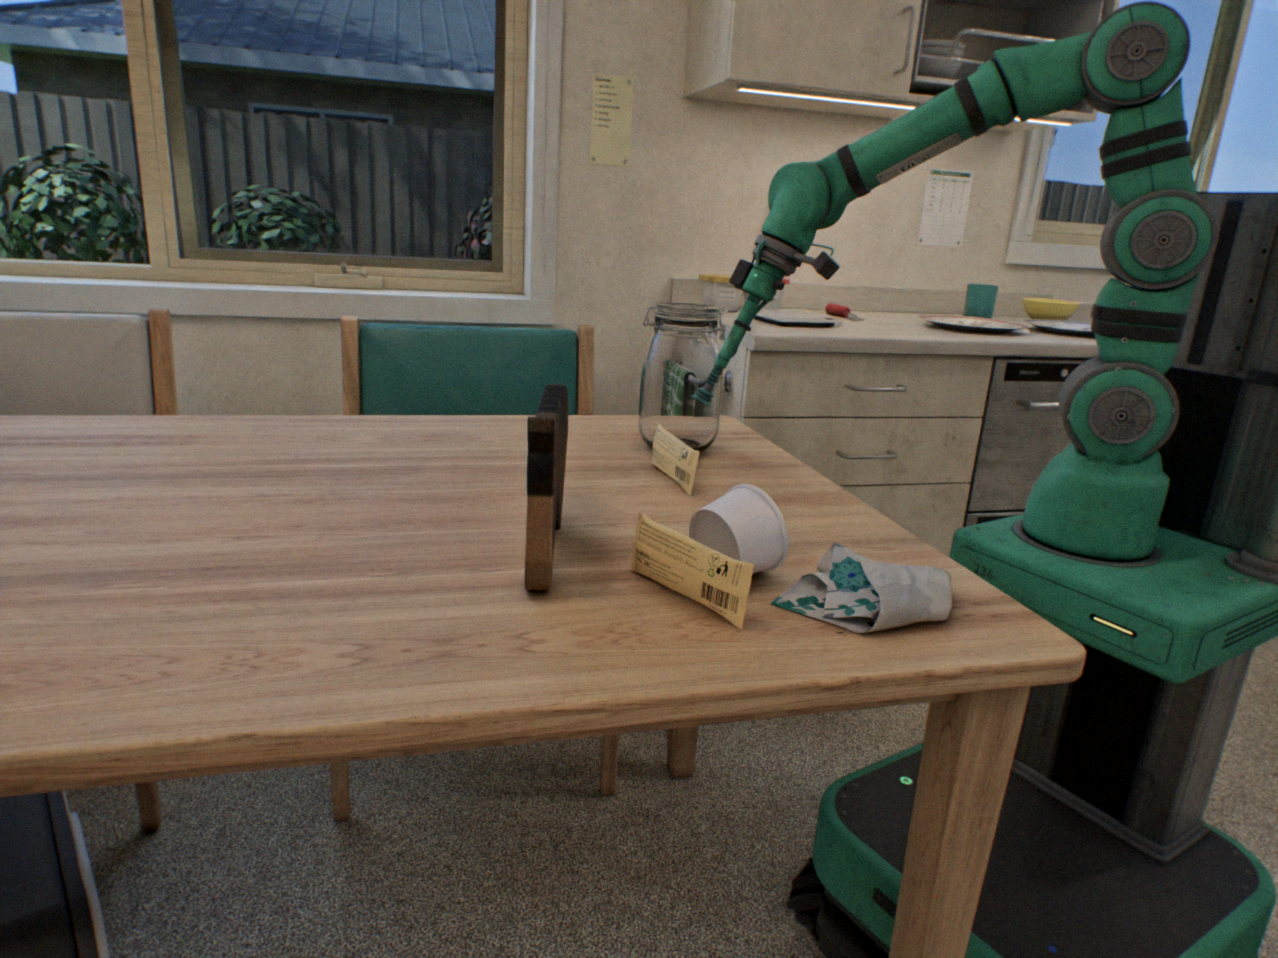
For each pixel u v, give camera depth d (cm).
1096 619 94.6
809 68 186.1
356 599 76.2
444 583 80.6
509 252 225.8
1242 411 106.1
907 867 88.0
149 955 126.1
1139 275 94.1
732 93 201.4
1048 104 95.7
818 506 110.2
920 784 85.2
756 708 66.1
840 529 102.1
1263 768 189.4
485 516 99.2
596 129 210.0
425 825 156.2
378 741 58.6
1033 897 112.5
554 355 185.3
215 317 201.1
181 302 196.7
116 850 145.8
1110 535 99.7
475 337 181.3
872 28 186.9
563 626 73.5
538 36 198.9
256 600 74.9
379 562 84.5
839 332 184.4
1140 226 92.2
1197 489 111.5
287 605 74.3
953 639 75.5
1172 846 121.9
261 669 63.9
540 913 138.0
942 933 85.5
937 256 244.5
